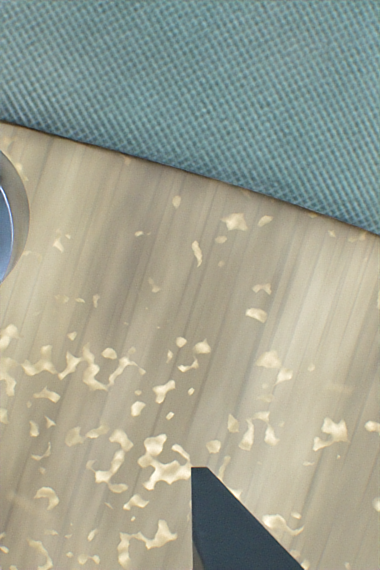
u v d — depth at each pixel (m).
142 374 0.223
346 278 0.221
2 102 0.218
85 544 0.225
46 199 0.221
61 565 0.225
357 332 0.222
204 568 0.102
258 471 0.224
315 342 0.222
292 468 0.224
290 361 0.222
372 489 0.224
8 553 0.225
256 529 0.109
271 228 0.221
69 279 0.222
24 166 0.221
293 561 0.103
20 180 0.217
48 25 0.217
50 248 0.222
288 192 0.216
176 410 0.223
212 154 0.217
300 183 0.216
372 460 0.223
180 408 0.223
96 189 0.221
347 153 0.216
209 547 0.106
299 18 0.215
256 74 0.216
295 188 0.216
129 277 0.222
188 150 0.217
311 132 0.216
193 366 0.223
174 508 0.224
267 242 0.221
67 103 0.218
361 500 0.224
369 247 0.221
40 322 0.223
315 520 0.224
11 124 0.221
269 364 0.223
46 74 0.218
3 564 0.226
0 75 0.218
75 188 0.221
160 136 0.218
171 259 0.222
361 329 0.222
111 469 0.224
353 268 0.221
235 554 0.105
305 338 0.222
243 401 0.223
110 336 0.223
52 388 0.223
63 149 0.221
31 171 0.221
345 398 0.223
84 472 0.224
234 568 0.102
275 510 0.224
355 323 0.222
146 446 0.224
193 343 0.223
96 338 0.223
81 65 0.218
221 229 0.221
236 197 0.221
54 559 0.225
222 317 0.222
